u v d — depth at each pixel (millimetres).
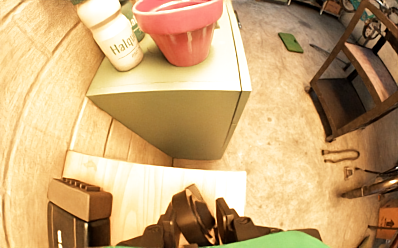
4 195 75
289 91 1188
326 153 889
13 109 110
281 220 795
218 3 151
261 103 1174
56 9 142
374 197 596
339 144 917
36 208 130
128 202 181
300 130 1035
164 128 440
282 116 1104
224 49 274
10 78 97
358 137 889
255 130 1091
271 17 1739
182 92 252
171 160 1040
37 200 138
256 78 1281
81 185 156
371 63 465
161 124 410
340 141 925
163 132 479
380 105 364
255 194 907
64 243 108
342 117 824
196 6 138
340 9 1580
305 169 908
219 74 248
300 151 970
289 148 995
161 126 425
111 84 275
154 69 273
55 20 151
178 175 190
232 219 80
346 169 812
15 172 107
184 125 402
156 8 215
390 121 811
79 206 132
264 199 882
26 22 93
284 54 1382
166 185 187
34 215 121
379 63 458
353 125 609
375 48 490
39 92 159
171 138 541
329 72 1227
